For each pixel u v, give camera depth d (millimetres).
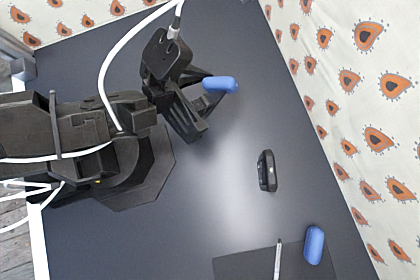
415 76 218
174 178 500
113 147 439
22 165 338
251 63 535
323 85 393
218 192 484
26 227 1299
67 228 504
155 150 508
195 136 340
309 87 449
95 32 601
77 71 583
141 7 590
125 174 429
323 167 471
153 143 512
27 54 581
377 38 248
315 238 404
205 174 495
